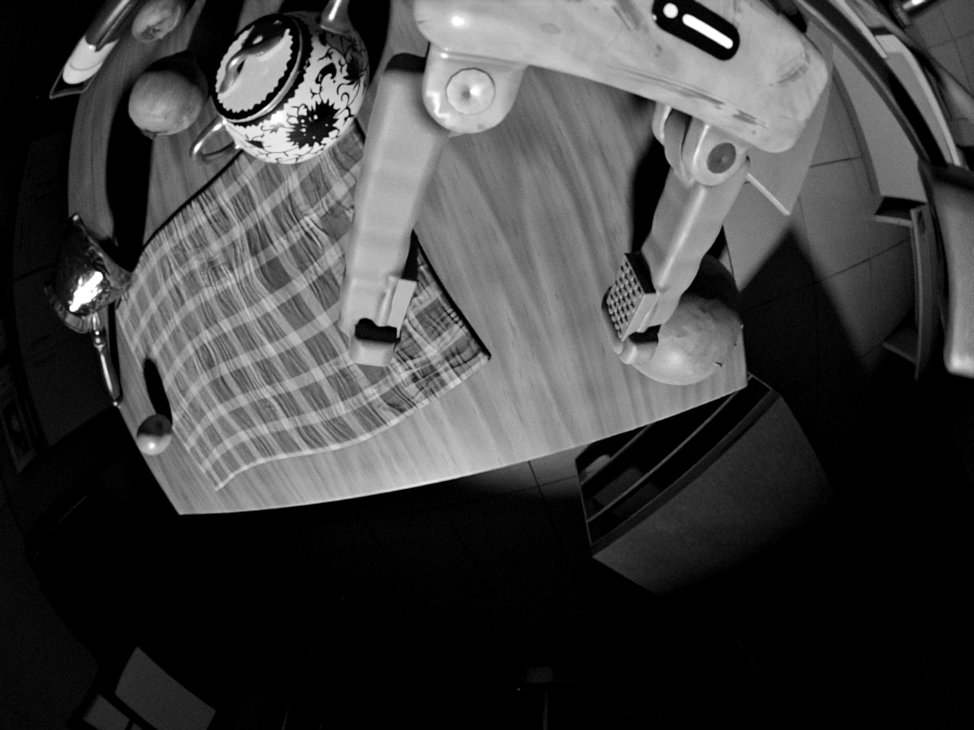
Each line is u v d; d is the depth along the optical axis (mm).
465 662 1757
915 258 660
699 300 144
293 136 170
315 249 230
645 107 181
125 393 312
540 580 1415
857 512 1151
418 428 262
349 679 1265
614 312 144
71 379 900
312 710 1641
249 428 284
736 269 951
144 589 820
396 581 1534
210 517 1379
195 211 232
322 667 1240
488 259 221
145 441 264
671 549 756
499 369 241
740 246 929
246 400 275
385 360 118
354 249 88
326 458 284
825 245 867
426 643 1719
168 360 281
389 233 86
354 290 101
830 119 715
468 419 255
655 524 735
